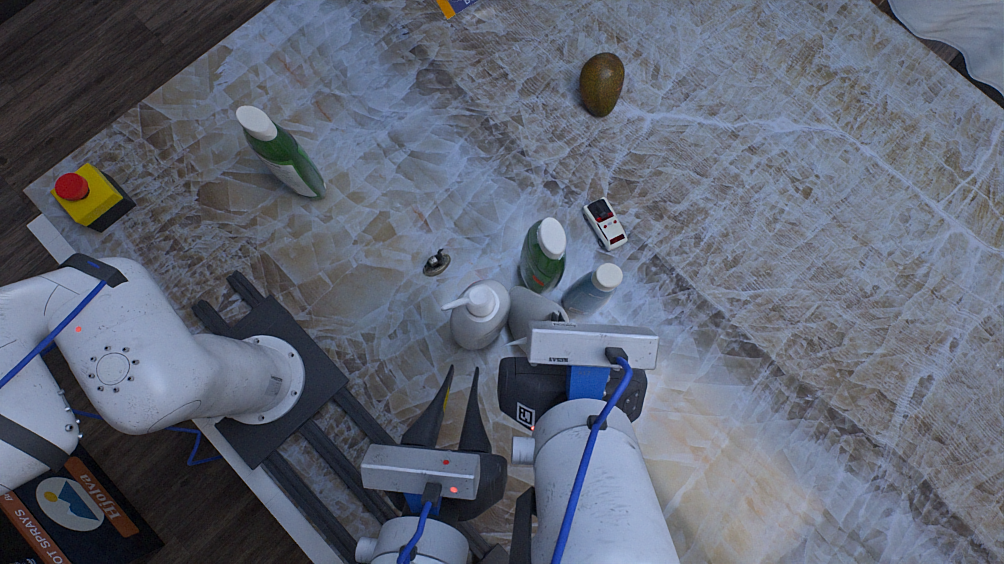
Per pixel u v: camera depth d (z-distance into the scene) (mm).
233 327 771
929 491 782
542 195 857
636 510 282
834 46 933
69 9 1739
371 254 828
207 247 821
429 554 395
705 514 765
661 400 796
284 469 739
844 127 901
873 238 861
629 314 822
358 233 834
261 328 772
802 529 765
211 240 824
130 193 835
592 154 875
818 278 844
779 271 844
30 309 450
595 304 722
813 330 826
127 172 842
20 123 1653
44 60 1699
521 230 844
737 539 760
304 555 1427
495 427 780
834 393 807
